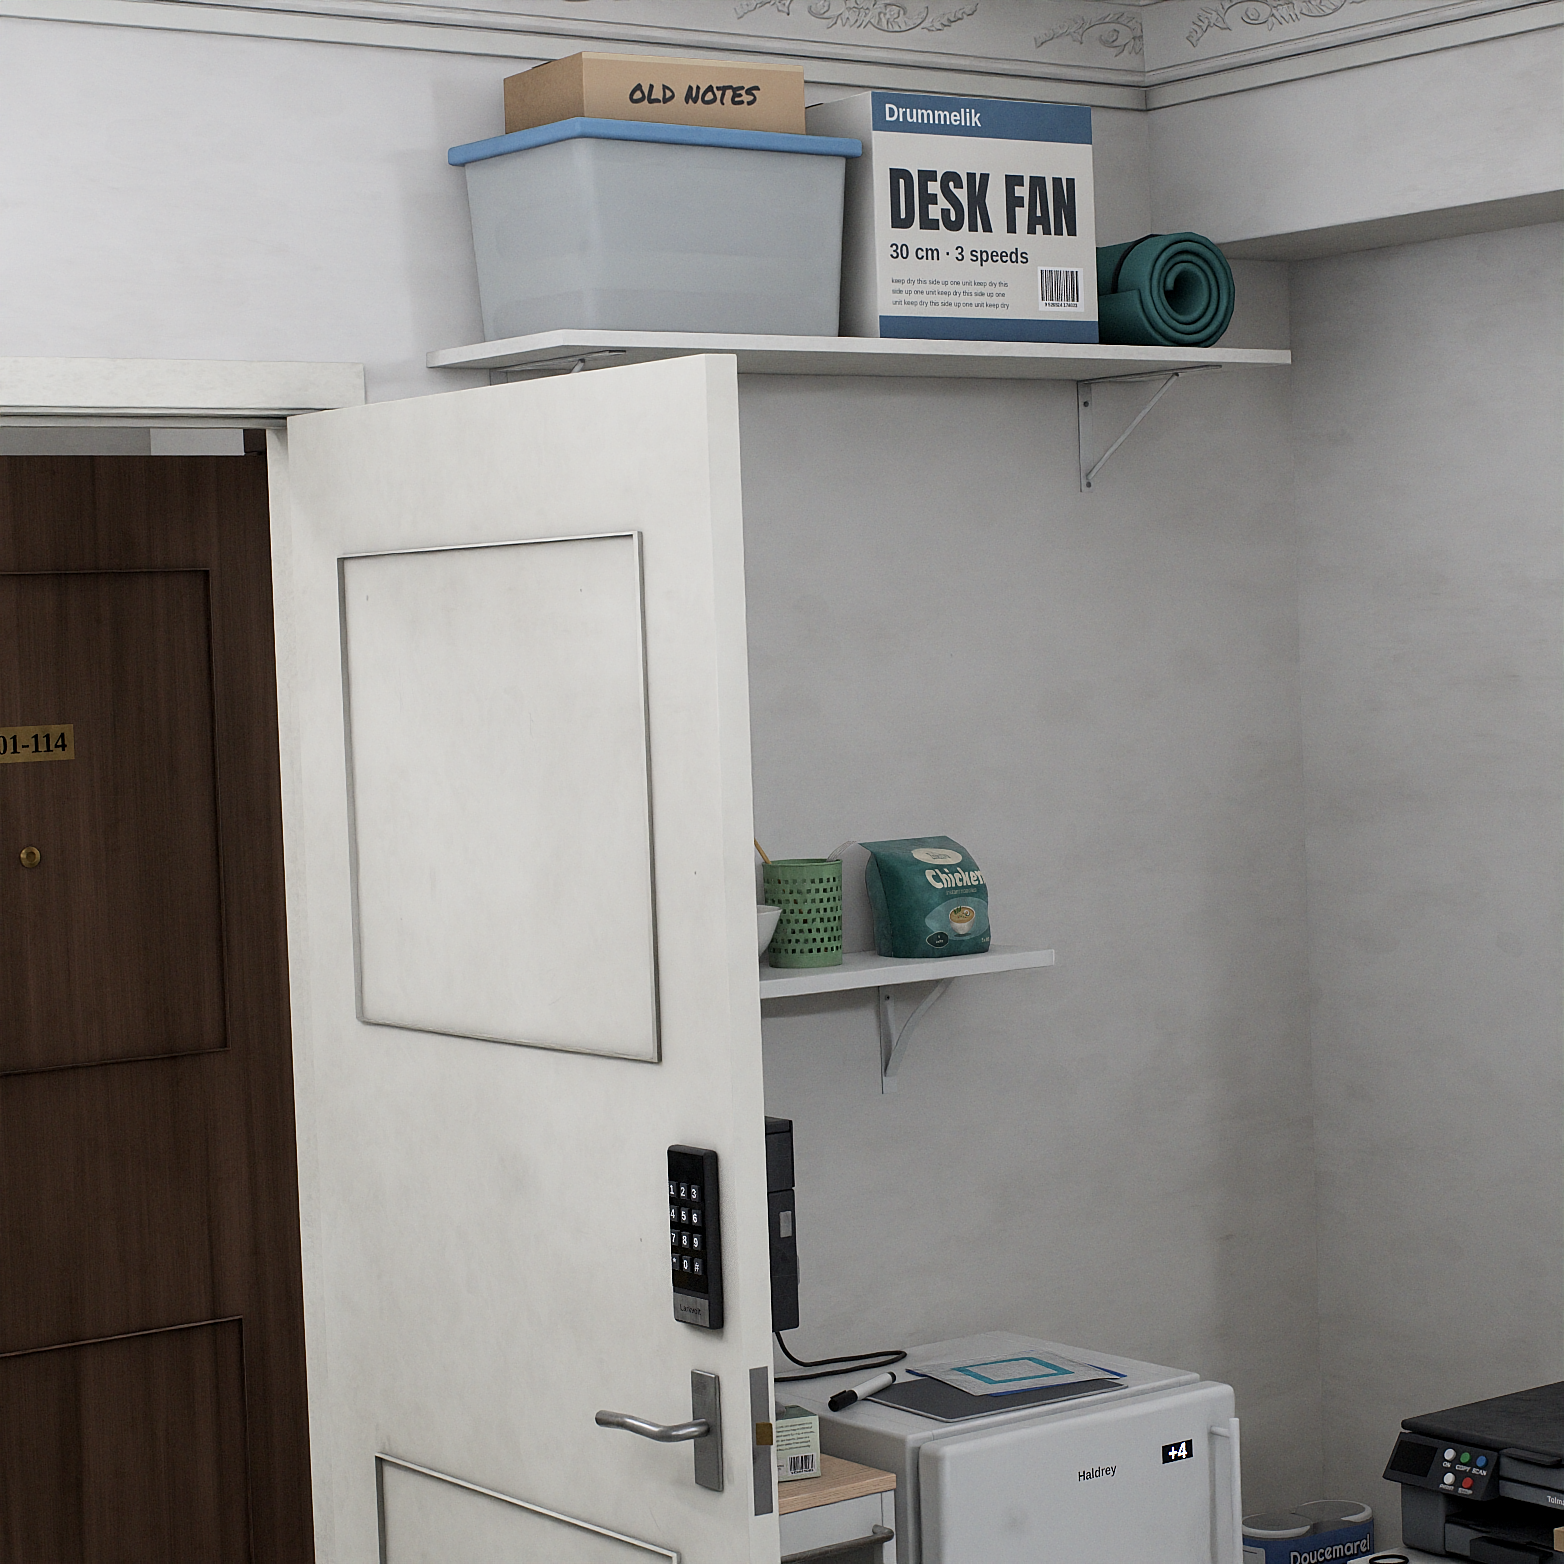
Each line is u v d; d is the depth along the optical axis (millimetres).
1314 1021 4962
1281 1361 4943
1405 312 4744
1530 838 4616
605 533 3424
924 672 4530
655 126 3914
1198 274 4436
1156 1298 4794
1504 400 4610
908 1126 4524
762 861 4376
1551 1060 4608
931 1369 4328
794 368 4288
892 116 4139
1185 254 4425
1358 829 4871
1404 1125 4830
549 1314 3600
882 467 4483
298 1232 5108
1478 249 4632
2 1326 4827
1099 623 4714
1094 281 4316
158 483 4955
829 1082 4445
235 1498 5050
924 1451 3960
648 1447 3463
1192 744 4821
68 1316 4887
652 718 3386
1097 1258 4727
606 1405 3522
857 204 4157
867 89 4460
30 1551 4856
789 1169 3357
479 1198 3701
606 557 3436
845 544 4449
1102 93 4683
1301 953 4956
